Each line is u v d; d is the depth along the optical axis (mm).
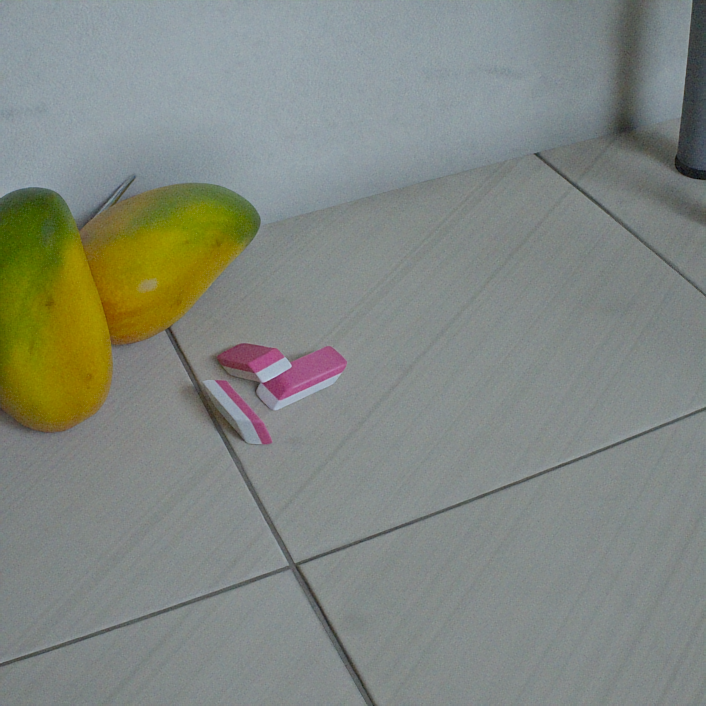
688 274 737
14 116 682
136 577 555
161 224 674
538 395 648
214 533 577
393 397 654
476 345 688
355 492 595
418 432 629
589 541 557
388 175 832
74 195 733
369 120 797
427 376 667
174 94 721
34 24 652
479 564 550
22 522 588
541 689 489
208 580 552
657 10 844
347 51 756
